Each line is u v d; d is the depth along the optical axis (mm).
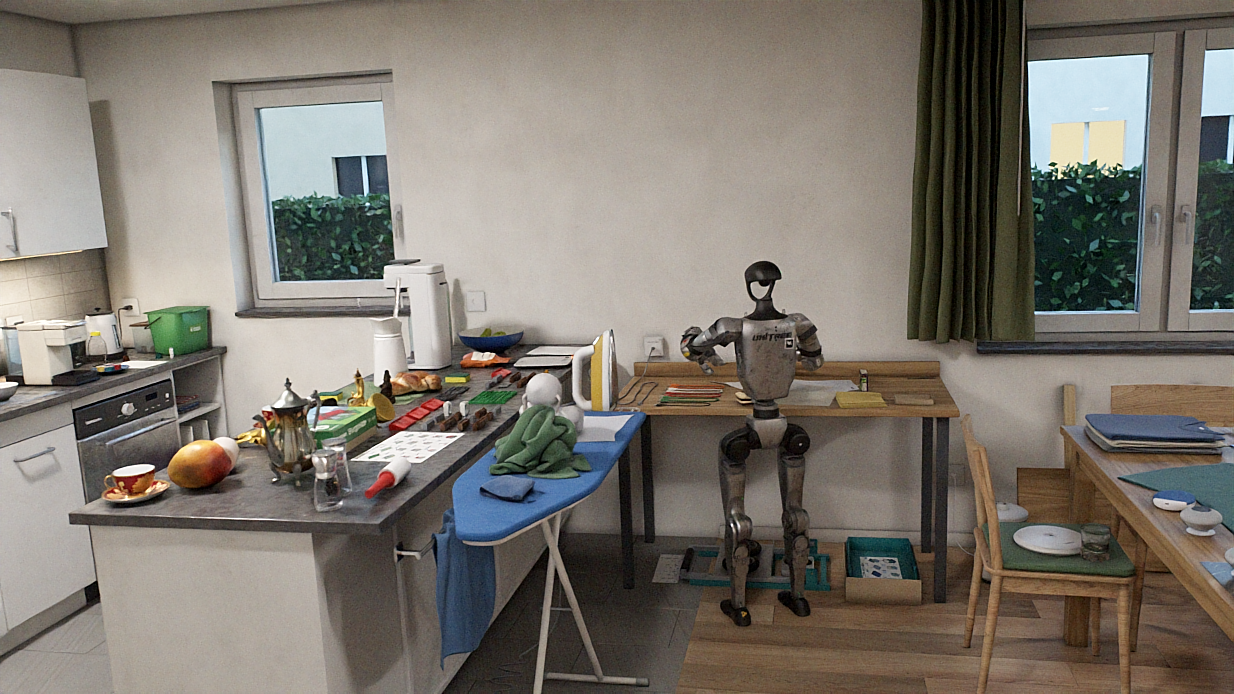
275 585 2264
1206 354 3884
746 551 3540
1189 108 3853
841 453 4248
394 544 2681
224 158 4612
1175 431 2966
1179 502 2431
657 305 4291
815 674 3195
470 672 3303
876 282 4087
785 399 3762
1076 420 4028
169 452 4381
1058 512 3941
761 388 3419
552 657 3383
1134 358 3940
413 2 4261
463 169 4353
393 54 4321
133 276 4785
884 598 3686
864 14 3906
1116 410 3515
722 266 4203
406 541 2760
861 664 3247
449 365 4000
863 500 4267
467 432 2912
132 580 2341
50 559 3710
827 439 4249
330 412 2884
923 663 3236
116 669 2399
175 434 4422
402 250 4620
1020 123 3716
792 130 4043
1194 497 2446
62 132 4082
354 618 2451
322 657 2274
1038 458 4086
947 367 4093
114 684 2409
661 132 4151
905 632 3457
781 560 4140
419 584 2848
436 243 4442
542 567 4173
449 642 2403
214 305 4725
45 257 4428
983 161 3804
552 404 2800
